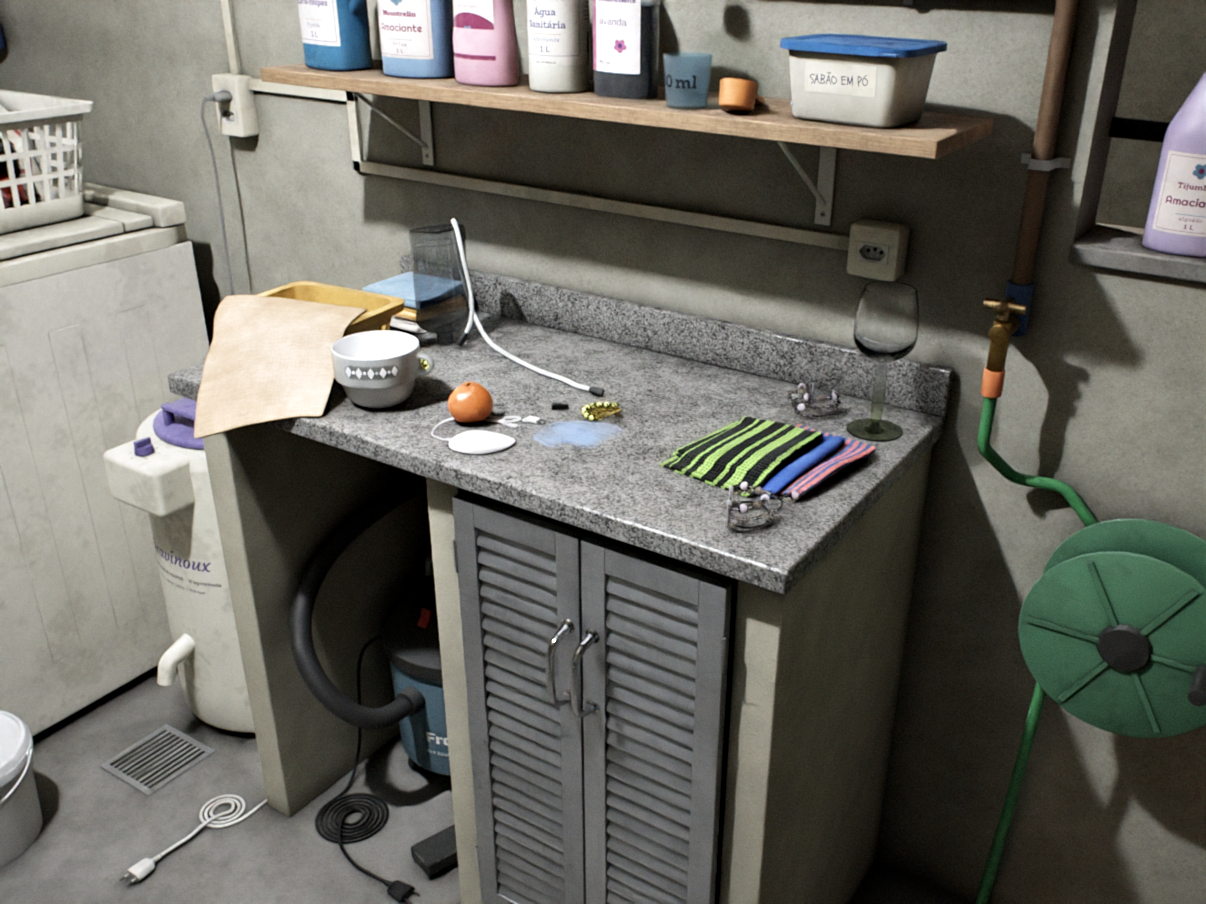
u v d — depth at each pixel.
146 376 2.189
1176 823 1.614
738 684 1.307
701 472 1.369
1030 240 1.387
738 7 1.515
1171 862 1.642
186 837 1.962
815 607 1.325
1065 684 1.468
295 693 1.953
